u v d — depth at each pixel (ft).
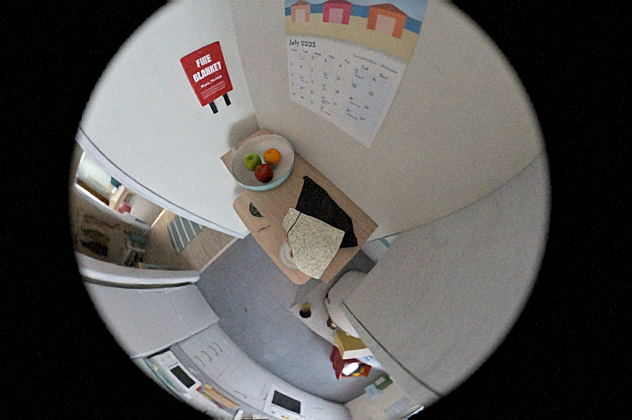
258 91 1.640
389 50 0.401
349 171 1.488
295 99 1.262
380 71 0.542
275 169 1.990
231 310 4.361
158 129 1.093
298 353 3.681
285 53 0.850
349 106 0.901
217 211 3.361
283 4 0.377
